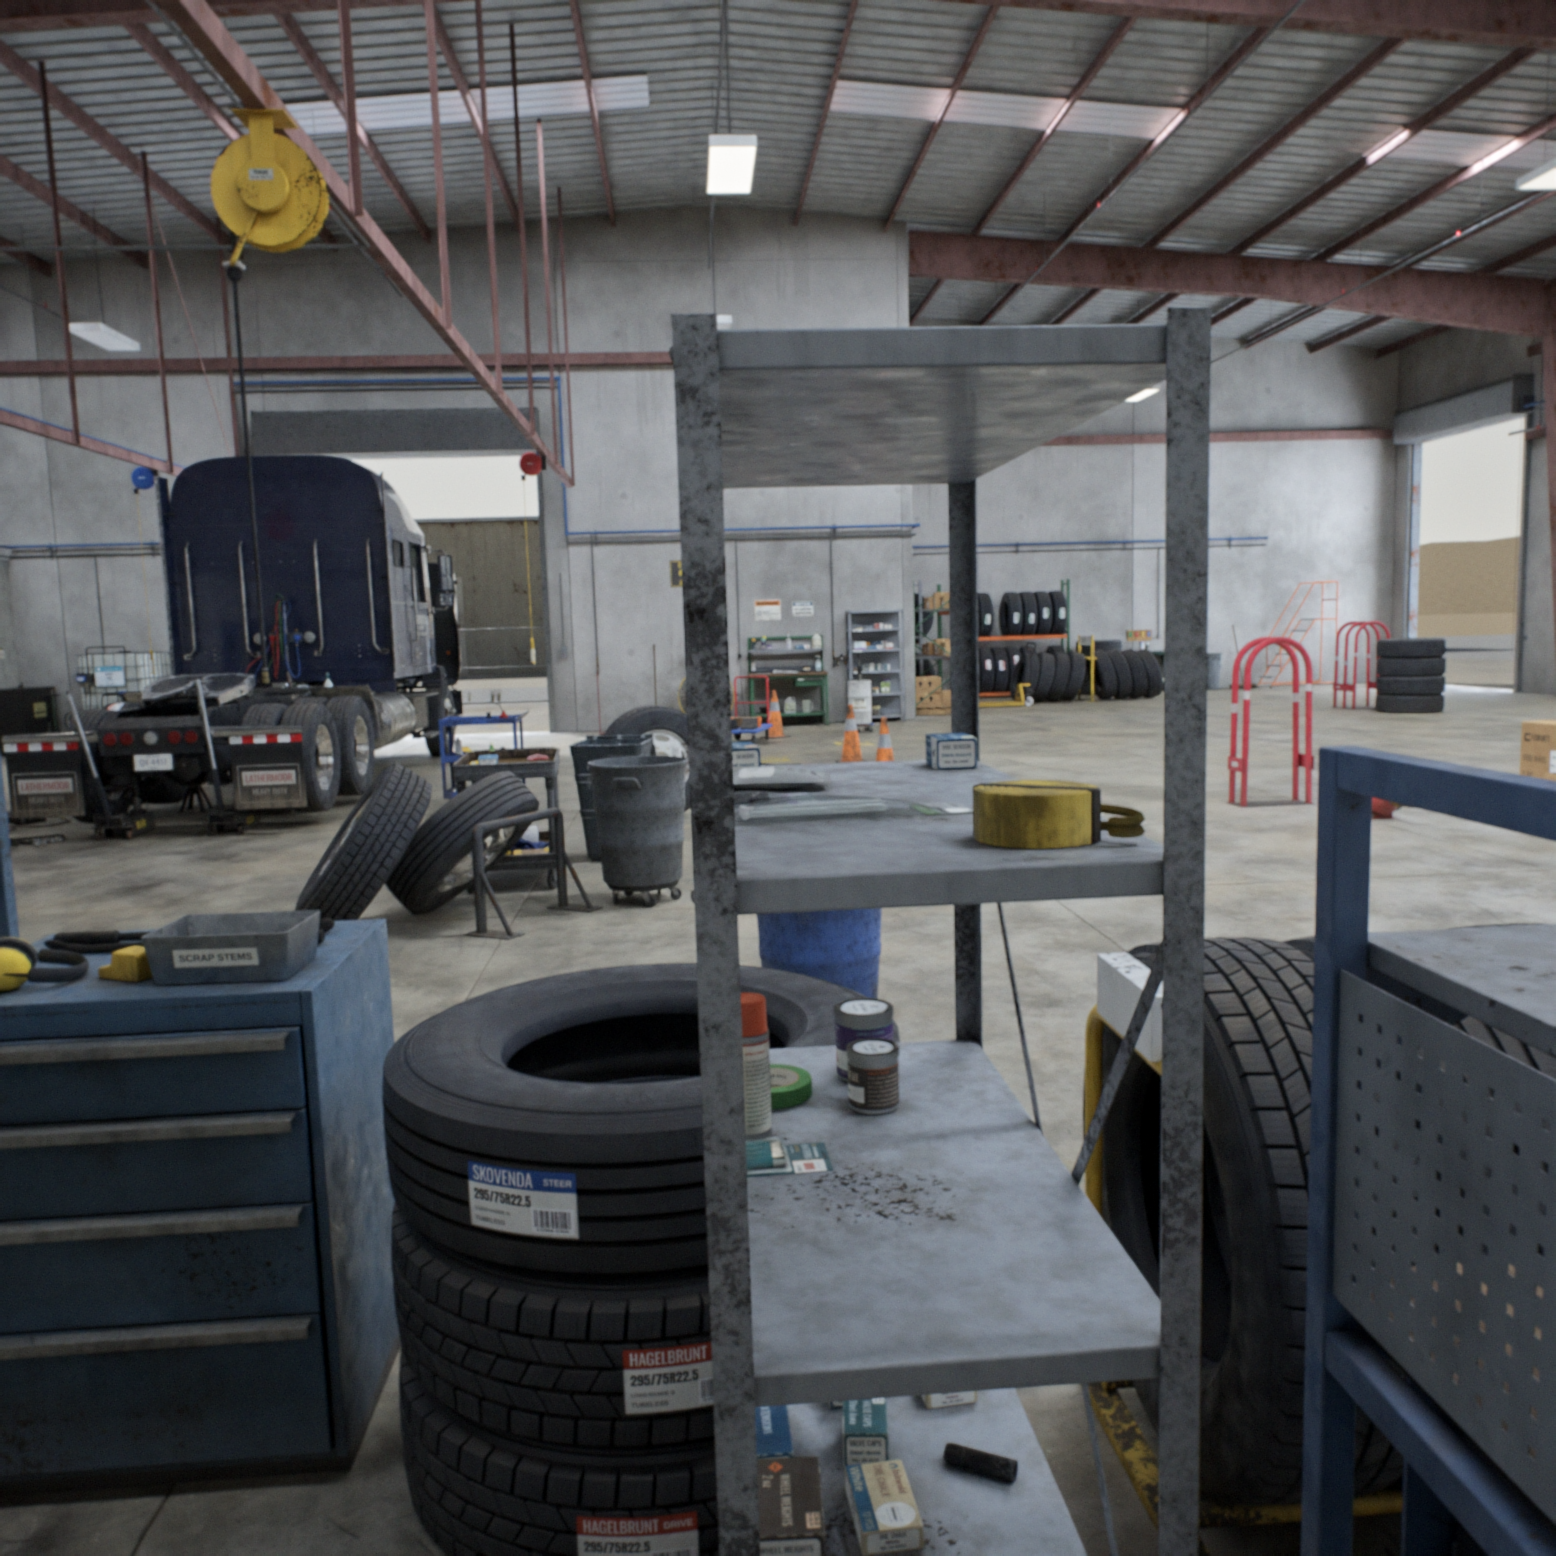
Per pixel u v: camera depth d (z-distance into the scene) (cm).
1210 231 2075.8
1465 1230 121.4
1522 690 2420.6
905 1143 160.2
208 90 1473.1
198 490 1408.3
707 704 103.5
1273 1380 196.2
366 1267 269.4
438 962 649.0
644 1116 206.2
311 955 258.5
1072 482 2769.4
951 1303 122.2
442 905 786.7
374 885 666.6
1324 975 144.8
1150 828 993.9
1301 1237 193.8
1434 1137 126.0
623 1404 206.5
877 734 1916.9
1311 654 2855.8
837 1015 181.6
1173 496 104.4
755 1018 161.3
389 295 2041.3
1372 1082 137.3
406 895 725.0
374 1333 273.8
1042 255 2099.3
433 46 908.7
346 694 1316.9
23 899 845.0
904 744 1745.4
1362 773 134.9
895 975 599.8
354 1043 266.8
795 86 1597.3
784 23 1440.7
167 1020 237.4
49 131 1367.1
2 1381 241.4
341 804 1285.6
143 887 874.6
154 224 1881.1
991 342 102.5
